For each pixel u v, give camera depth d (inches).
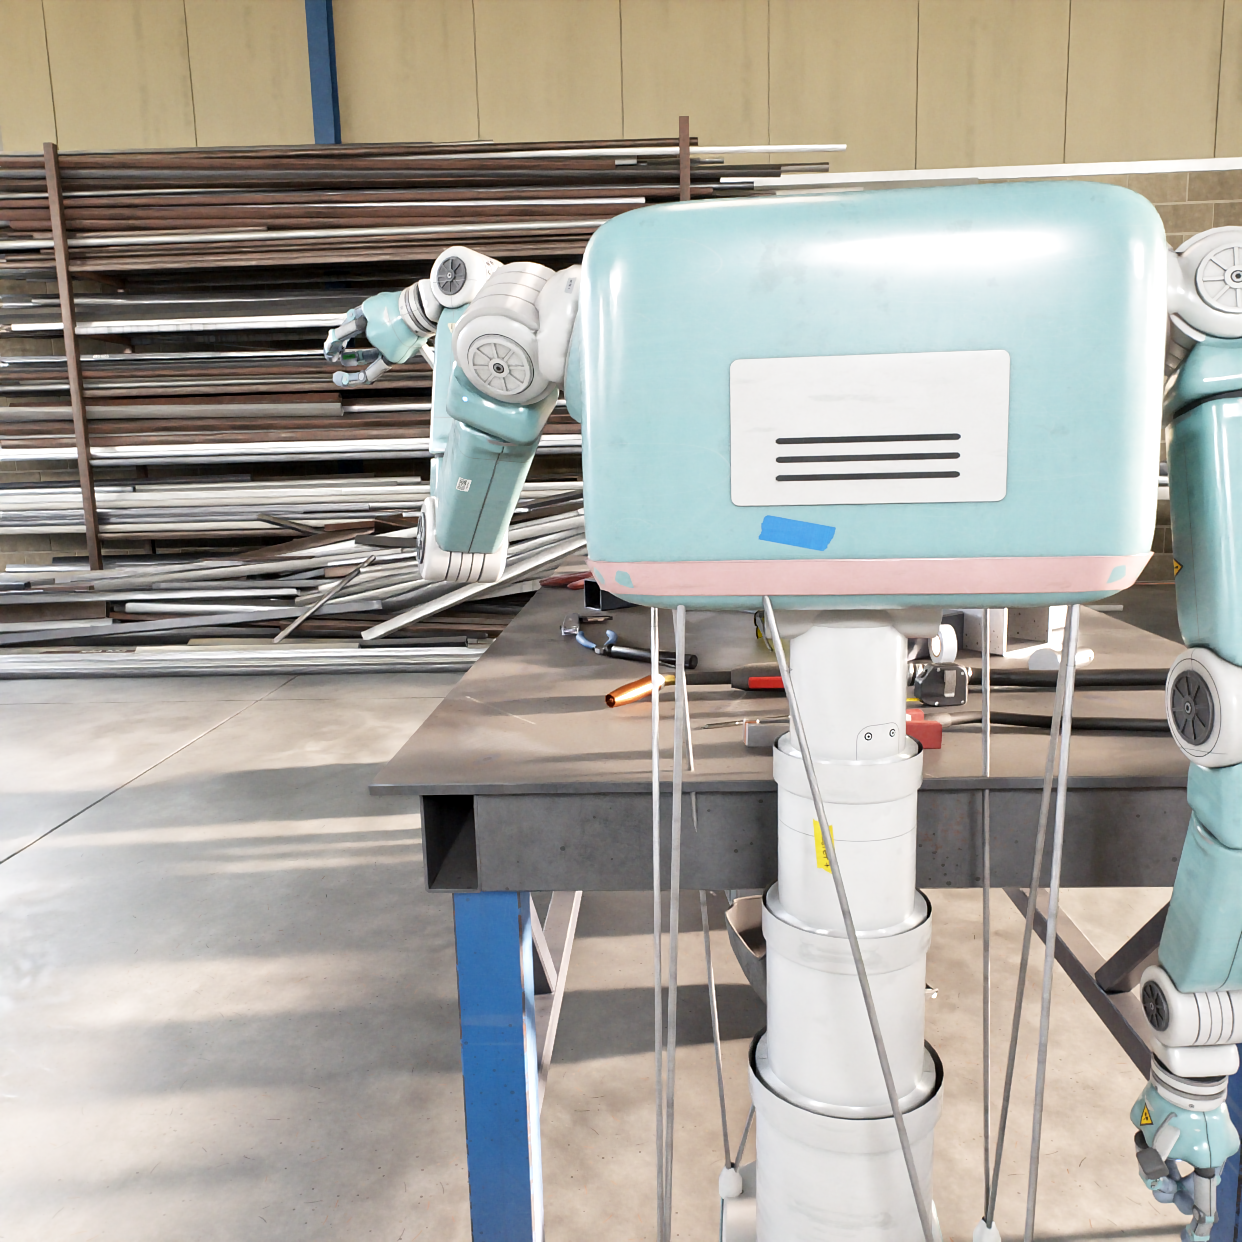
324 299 256.37
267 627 231.78
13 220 256.71
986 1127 41.73
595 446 30.12
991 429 28.10
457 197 249.61
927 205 27.84
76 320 259.35
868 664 32.71
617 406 29.55
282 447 261.42
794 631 33.42
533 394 35.00
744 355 28.70
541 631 72.04
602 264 29.22
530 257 263.51
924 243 27.75
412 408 263.25
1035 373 27.84
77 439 260.72
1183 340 31.11
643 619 75.83
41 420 266.36
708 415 29.05
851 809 33.08
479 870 42.06
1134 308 27.52
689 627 72.05
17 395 278.51
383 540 239.83
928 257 27.76
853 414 28.48
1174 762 40.07
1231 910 32.04
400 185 251.71
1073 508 28.26
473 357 34.26
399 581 228.87
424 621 223.01
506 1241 50.21
